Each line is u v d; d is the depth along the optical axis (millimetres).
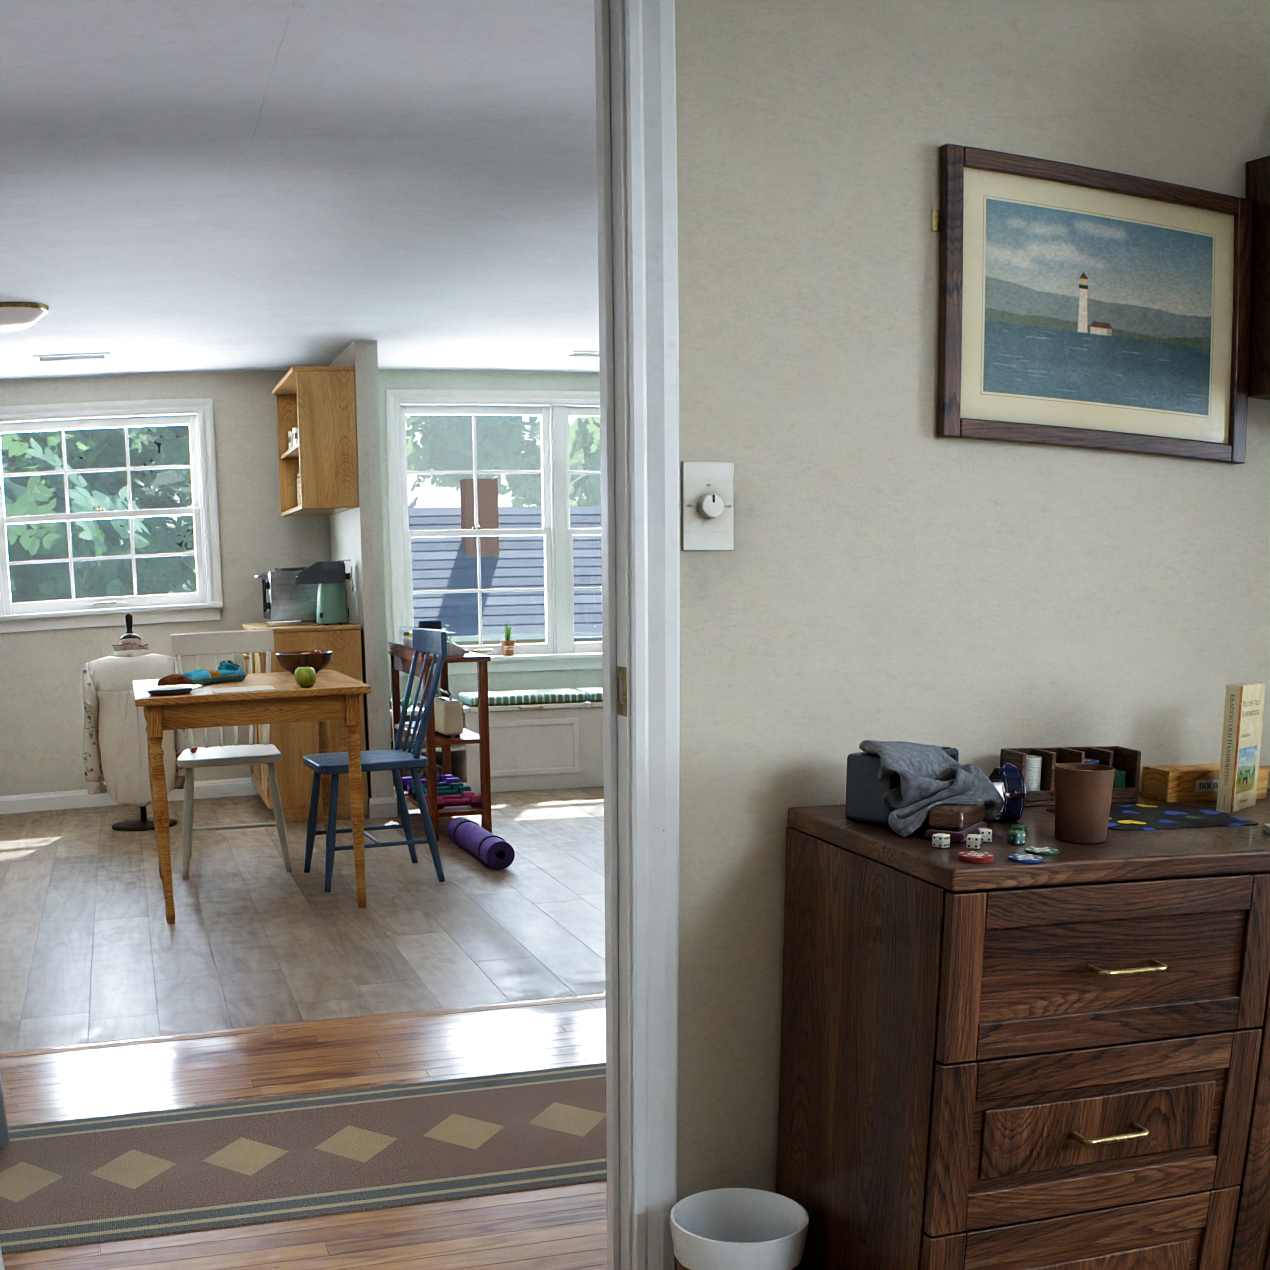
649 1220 2170
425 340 6240
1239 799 2027
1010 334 1916
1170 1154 1849
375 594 6541
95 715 6563
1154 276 1946
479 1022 3803
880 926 1805
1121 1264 1874
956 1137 1734
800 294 1831
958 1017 1685
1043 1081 1747
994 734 2103
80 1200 2755
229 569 7253
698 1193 2128
